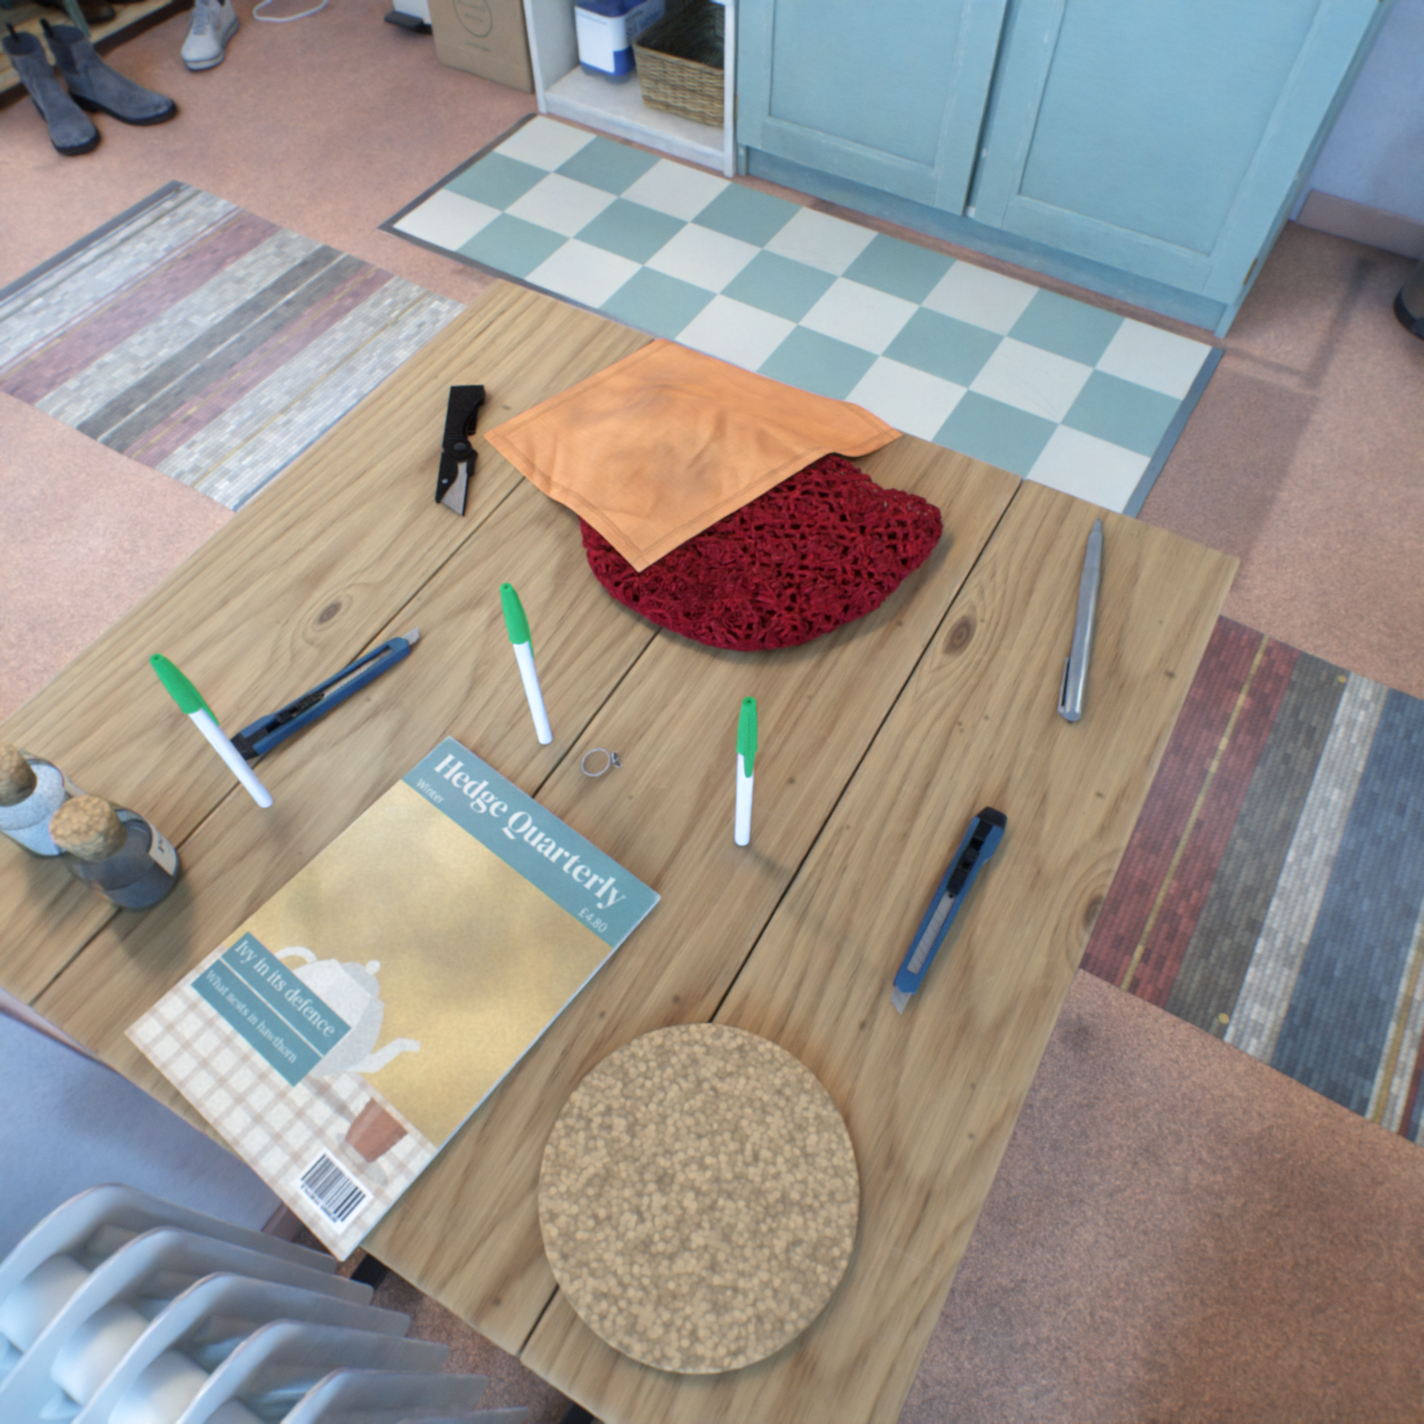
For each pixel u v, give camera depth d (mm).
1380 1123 1252
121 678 679
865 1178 517
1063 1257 1177
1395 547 1747
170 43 2668
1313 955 1362
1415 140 2036
